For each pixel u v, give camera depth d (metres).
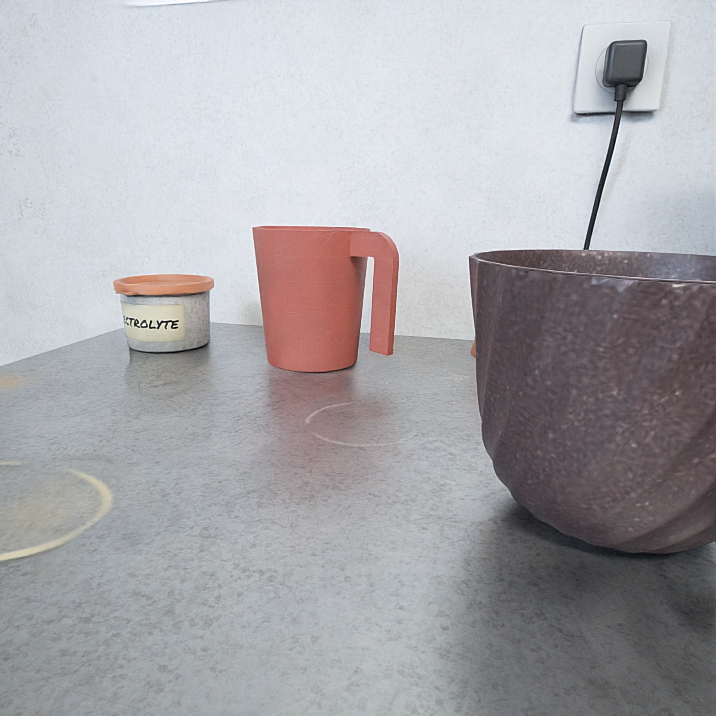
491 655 0.192
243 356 0.575
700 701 0.175
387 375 0.517
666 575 0.236
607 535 0.231
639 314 0.188
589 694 0.177
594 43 0.553
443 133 0.621
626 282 0.186
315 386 0.481
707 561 0.247
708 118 0.558
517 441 0.241
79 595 0.218
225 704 0.171
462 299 0.664
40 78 0.718
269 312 0.516
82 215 0.756
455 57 0.598
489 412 0.260
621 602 0.219
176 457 0.340
